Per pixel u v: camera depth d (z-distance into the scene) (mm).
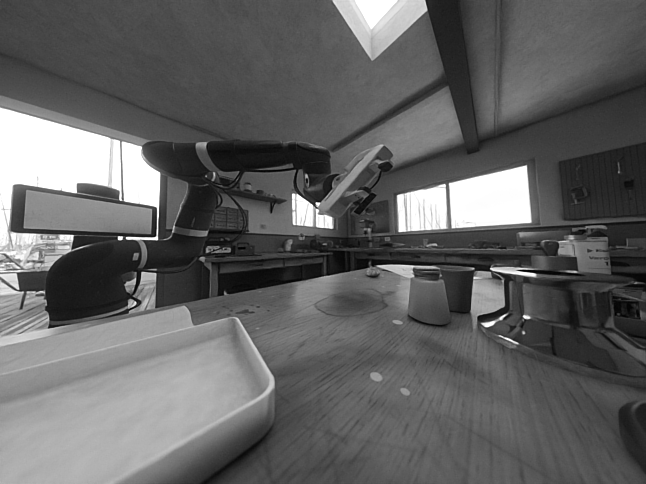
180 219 571
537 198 1584
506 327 192
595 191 1328
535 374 144
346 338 202
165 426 103
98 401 120
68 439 96
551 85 1204
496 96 1249
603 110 1323
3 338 210
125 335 213
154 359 162
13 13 809
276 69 1077
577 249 468
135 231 554
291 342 195
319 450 92
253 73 1100
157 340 165
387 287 447
